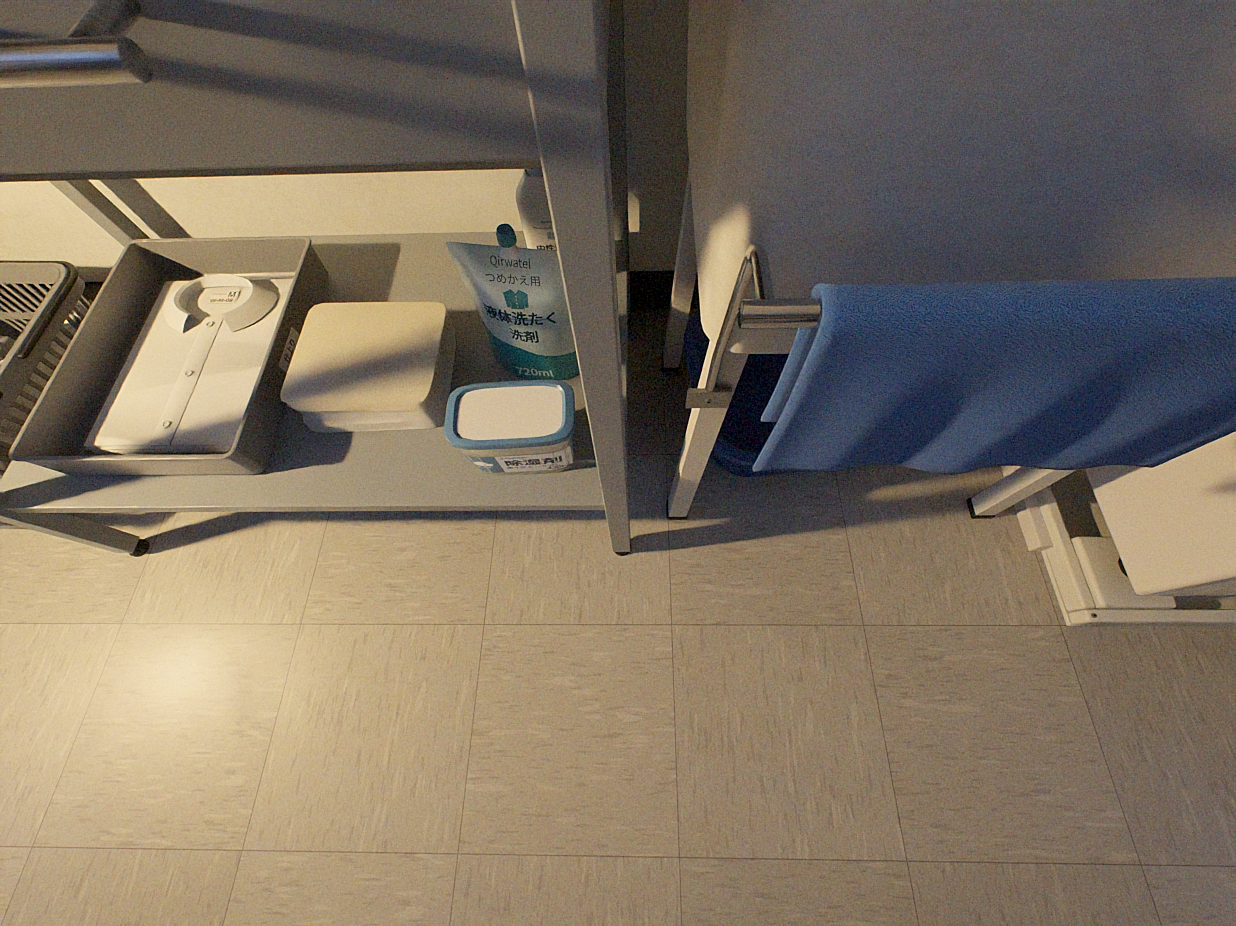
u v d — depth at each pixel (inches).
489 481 27.64
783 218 12.18
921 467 17.34
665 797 28.90
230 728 31.09
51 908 27.66
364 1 7.27
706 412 22.37
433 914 27.04
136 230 35.40
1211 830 27.49
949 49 8.81
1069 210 11.94
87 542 32.56
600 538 35.36
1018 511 34.88
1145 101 9.62
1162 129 10.12
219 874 28.06
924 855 27.43
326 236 35.92
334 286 33.92
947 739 29.65
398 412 27.71
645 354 41.74
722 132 11.27
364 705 31.39
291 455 28.69
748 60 9.45
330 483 27.89
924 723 30.03
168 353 30.68
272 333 31.09
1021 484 30.29
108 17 6.89
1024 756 29.18
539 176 26.41
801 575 33.86
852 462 17.02
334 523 36.44
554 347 27.63
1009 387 12.97
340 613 33.77
